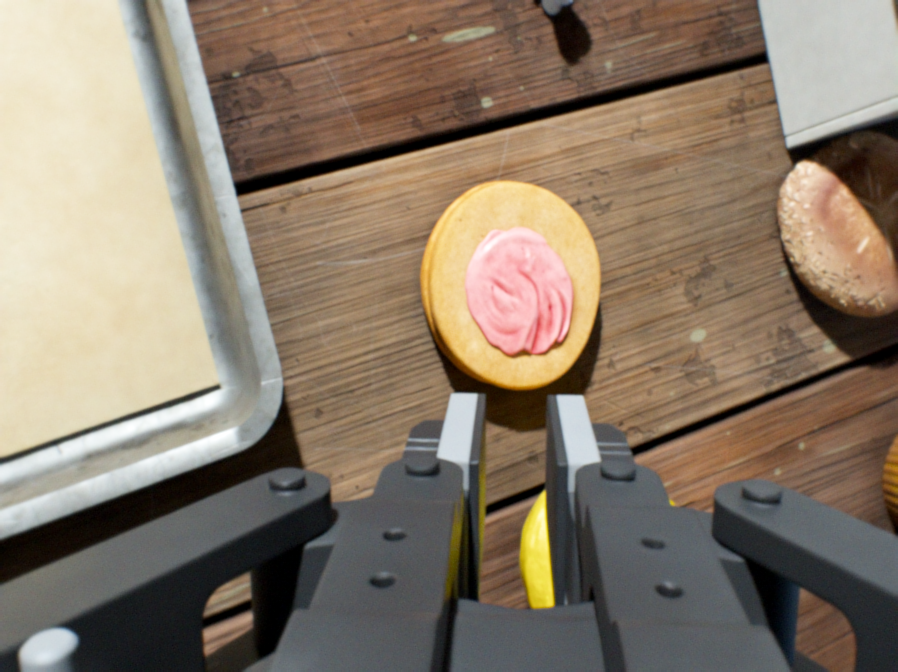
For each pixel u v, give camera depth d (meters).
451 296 0.321
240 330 0.293
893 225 0.369
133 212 0.296
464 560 0.117
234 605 0.312
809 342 0.393
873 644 0.087
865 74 0.336
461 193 0.340
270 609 0.108
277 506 0.105
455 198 0.339
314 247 0.321
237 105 0.313
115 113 0.294
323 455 0.322
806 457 0.392
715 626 0.065
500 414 0.345
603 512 0.091
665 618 0.071
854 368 0.405
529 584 0.301
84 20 0.291
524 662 0.076
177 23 0.276
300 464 0.319
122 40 0.294
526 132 0.349
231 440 0.281
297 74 0.319
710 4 0.377
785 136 0.389
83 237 0.290
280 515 0.103
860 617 0.089
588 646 0.078
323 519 0.109
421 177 0.335
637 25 0.365
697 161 0.374
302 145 0.320
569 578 0.118
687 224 0.373
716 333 0.377
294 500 0.107
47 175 0.287
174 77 0.285
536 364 0.333
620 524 0.088
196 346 0.302
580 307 0.339
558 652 0.077
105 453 0.288
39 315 0.285
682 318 0.372
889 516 0.407
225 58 0.311
